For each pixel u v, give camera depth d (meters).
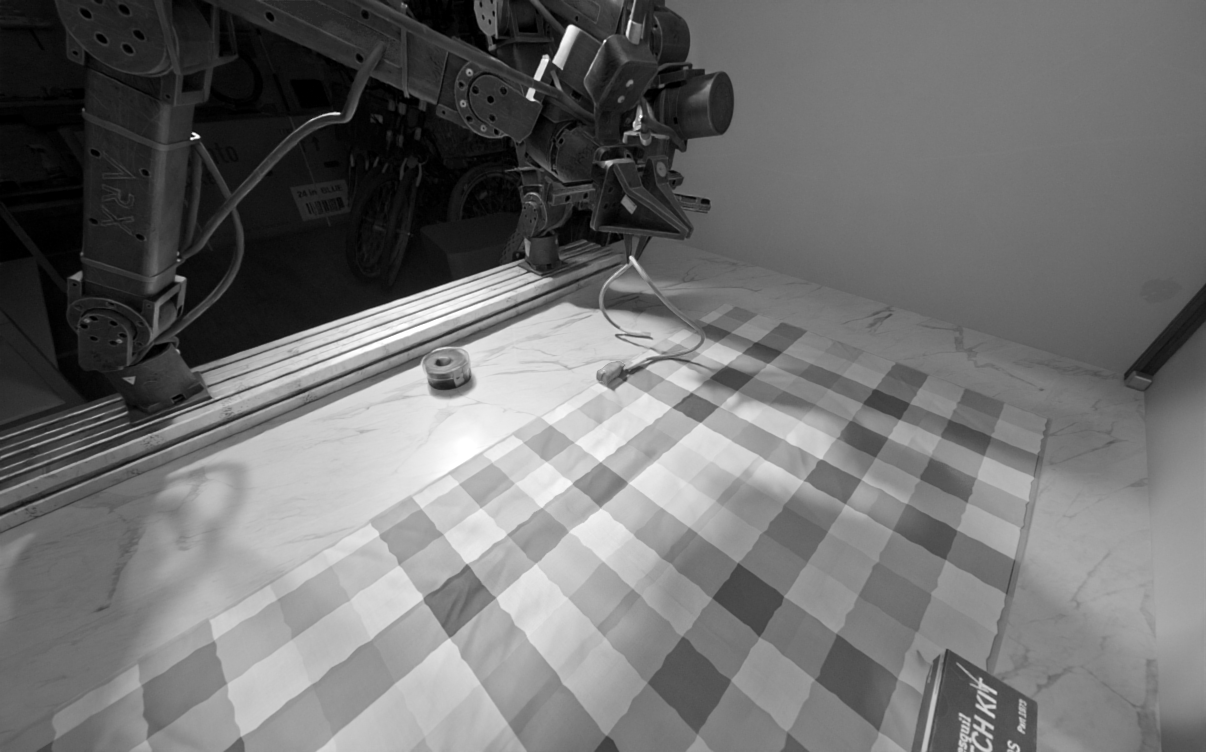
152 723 0.289
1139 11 0.482
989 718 0.268
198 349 2.047
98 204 0.364
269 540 0.399
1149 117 0.507
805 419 0.533
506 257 1.493
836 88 0.701
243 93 4.296
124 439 0.447
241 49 4.149
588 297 0.806
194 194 0.423
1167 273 0.546
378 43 0.346
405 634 0.333
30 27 3.226
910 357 0.646
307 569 0.376
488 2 0.580
